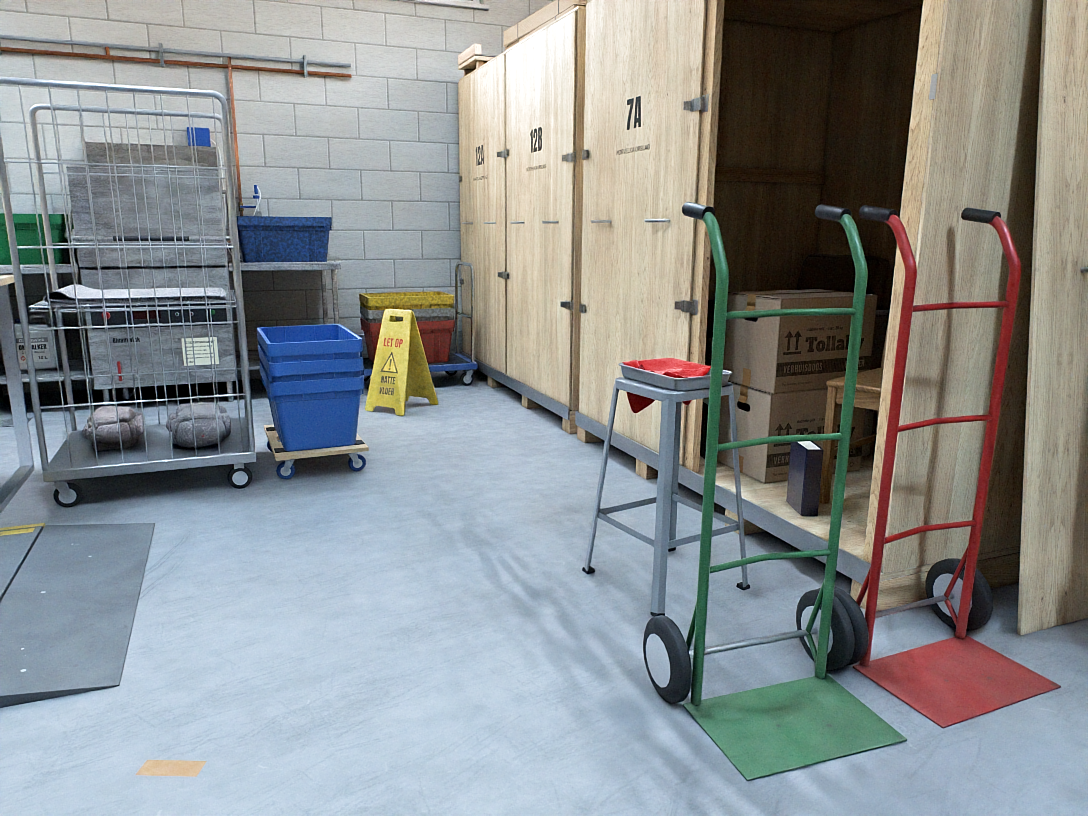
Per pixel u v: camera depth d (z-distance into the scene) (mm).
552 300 4338
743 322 3079
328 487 3364
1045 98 1991
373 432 4271
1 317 3395
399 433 4254
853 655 1941
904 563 2275
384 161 5747
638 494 3300
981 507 2036
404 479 3477
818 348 2992
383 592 2399
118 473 3119
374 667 1990
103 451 3292
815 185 4381
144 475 3510
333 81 5504
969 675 1959
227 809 1502
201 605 2310
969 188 2061
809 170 4322
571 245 4047
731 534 2873
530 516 3040
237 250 3109
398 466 3666
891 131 3917
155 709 1812
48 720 1769
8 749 1671
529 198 4539
